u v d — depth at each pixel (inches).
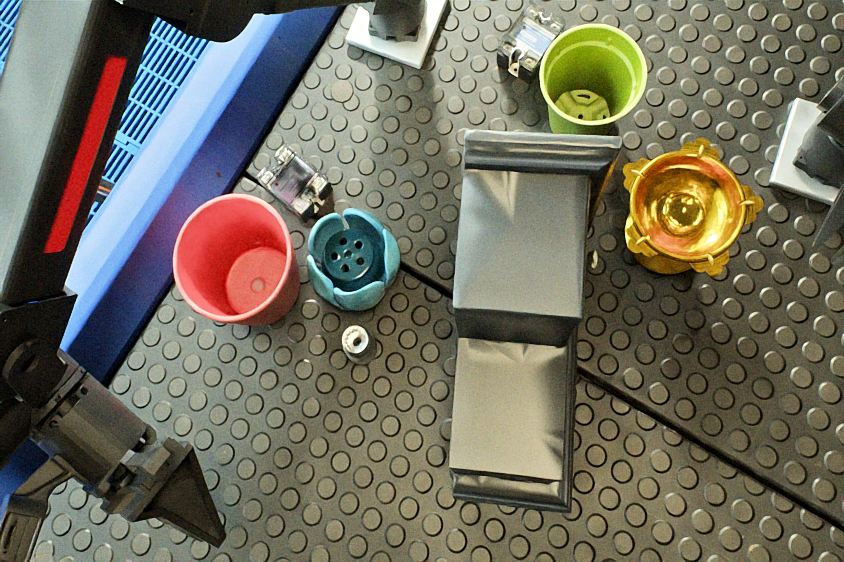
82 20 15.79
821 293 27.40
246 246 29.13
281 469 27.49
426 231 29.29
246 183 30.47
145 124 70.46
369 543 26.59
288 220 29.91
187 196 29.40
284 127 30.95
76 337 27.84
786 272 27.70
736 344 27.21
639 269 28.18
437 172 29.87
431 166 29.96
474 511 26.54
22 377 18.91
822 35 29.86
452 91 30.70
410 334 28.32
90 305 27.97
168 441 21.22
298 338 28.66
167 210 29.01
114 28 16.25
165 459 20.03
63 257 18.58
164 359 28.92
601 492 26.34
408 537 26.52
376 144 30.41
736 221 25.46
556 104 30.06
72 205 17.96
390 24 29.92
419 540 26.46
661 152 29.25
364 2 26.00
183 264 26.15
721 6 30.56
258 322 26.96
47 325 19.15
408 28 30.37
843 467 25.91
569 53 27.95
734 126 29.25
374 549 26.52
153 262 29.08
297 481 27.33
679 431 27.09
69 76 16.12
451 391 27.65
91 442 21.33
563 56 27.90
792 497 26.14
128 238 28.45
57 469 21.68
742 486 26.02
